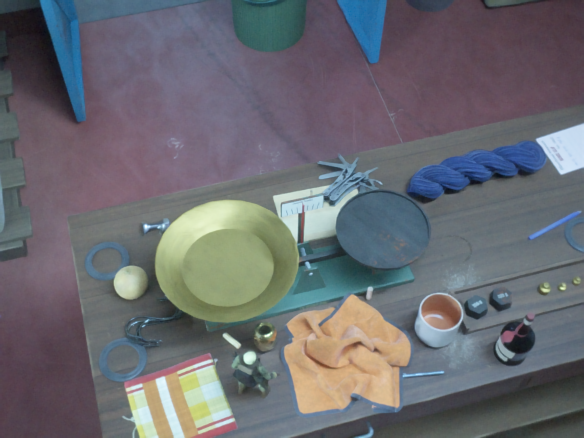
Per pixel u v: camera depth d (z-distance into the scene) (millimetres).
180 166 2969
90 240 1738
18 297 2671
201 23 3370
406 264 1552
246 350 1604
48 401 2479
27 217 2735
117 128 3063
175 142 3026
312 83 3195
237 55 3273
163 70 3225
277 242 1573
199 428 1514
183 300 1495
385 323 1625
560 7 3443
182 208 1785
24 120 3080
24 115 3093
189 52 3280
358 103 3141
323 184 1824
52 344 2582
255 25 3172
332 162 1858
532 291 1668
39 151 3000
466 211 1788
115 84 3183
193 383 1562
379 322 1625
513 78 3220
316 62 3257
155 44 3303
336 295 1654
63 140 3029
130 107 3119
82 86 3097
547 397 2039
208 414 1529
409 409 1566
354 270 1686
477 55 3286
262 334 1602
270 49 3274
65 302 2663
